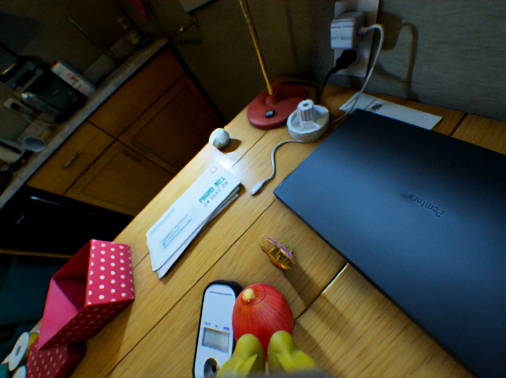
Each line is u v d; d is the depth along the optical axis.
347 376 0.148
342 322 0.169
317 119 0.295
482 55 0.164
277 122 0.336
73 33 0.904
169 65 0.891
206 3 0.422
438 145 0.186
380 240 0.169
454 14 0.158
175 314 0.248
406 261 0.152
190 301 0.248
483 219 0.142
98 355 0.268
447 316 0.125
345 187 0.210
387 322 0.155
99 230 1.184
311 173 0.239
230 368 0.084
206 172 0.358
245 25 0.390
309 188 0.230
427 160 0.184
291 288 0.203
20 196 0.801
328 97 0.331
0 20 0.719
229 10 0.387
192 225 0.303
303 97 0.338
